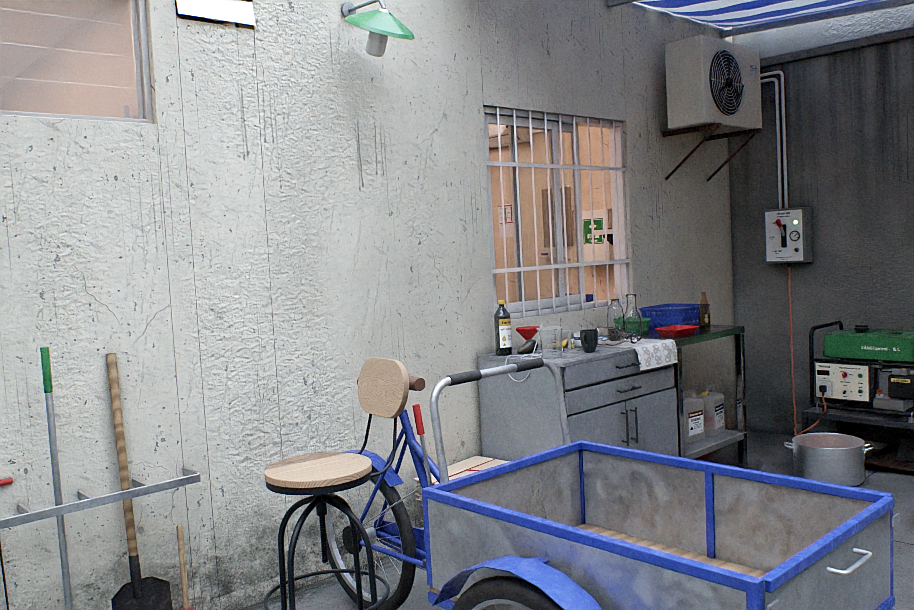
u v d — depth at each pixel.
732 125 5.021
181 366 3.024
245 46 3.182
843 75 5.050
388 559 3.653
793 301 5.418
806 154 5.268
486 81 4.073
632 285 4.934
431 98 3.831
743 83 5.065
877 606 1.933
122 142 2.866
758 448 5.199
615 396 3.880
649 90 5.023
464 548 2.147
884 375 4.621
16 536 2.646
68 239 2.748
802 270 5.354
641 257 4.985
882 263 4.974
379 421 3.650
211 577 3.113
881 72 4.881
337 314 3.491
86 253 2.788
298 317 3.361
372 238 3.611
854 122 5.026
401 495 3.740
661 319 4.677
